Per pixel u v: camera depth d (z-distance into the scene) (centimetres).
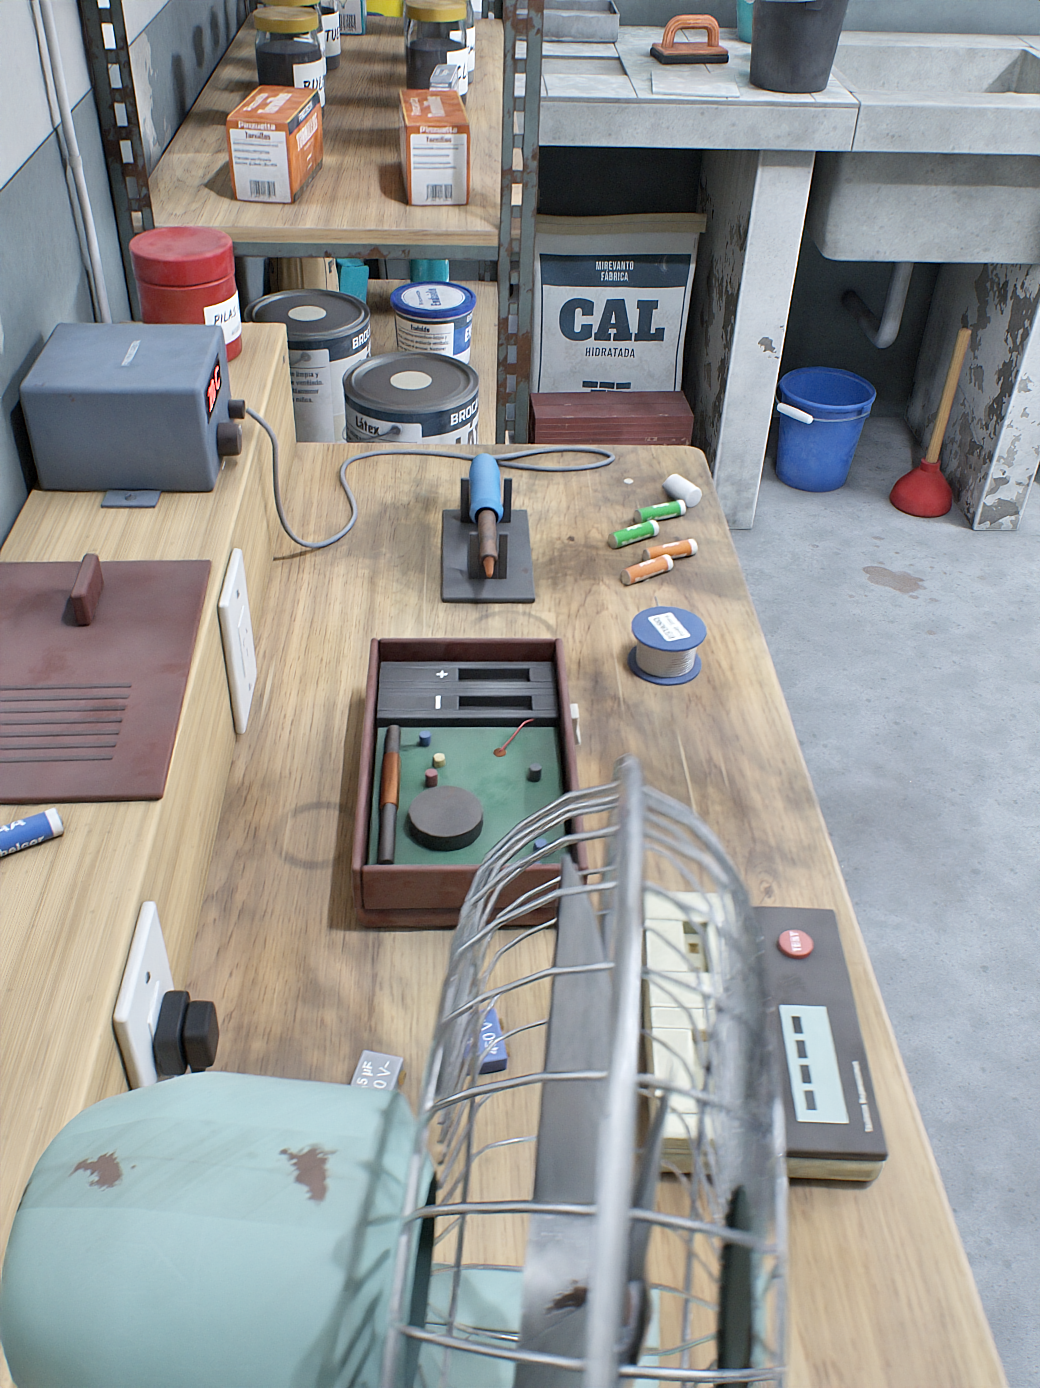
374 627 105.0
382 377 150.4
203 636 81.5
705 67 230.9
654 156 273.7
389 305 216.4
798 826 88.0
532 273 125.3
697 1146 43.2
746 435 256.7
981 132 217.8
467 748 88.2
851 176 229.1
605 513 120.6
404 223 123.5
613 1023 23.7
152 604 83.1
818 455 277.6
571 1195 36.4
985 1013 172.6
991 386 263.3
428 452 128.4
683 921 76.0
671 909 76.6
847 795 206.1
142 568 86.4
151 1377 30.1
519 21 111.3
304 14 143.3
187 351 95.1
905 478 278.7
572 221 256.3
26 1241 31.8
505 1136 68.5
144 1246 30.7
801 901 82.5
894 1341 60.6
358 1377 30.3
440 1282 57.1
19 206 94.1
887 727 220.0
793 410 271.8
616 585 111.0
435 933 79.5
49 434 92.0
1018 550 267.3
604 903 45.4
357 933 79.3
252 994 75.4
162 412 91.2
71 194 106.9
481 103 159.7
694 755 93.6
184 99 152.0
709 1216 65.3
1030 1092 163.0
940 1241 64.6
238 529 94.3
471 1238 64.0
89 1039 57.2
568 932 38.3
